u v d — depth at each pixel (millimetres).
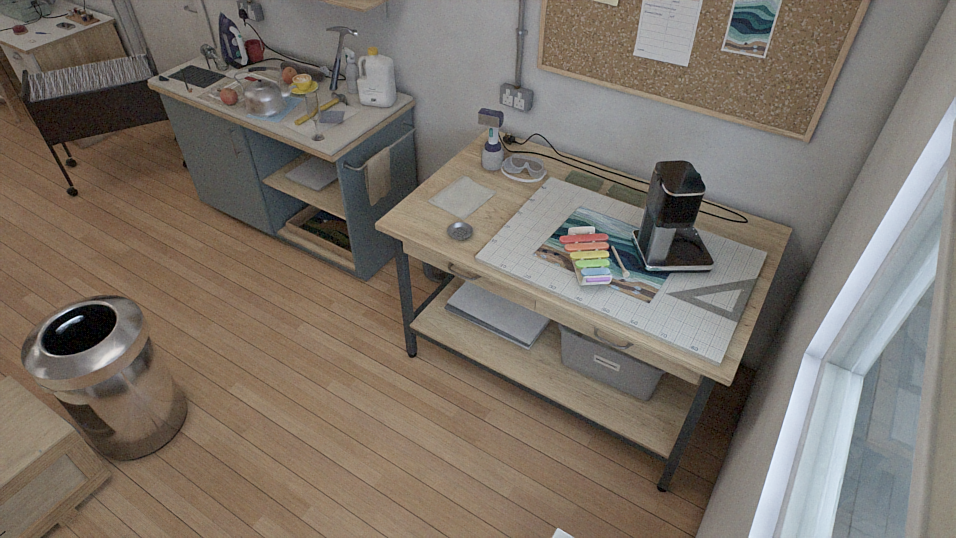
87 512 2428
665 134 2478
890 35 1874
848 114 2066
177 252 3555
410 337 2882
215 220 3771
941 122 1113
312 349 3032
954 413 576
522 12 2486
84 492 2409
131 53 4365
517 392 2848
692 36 2183
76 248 3579
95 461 2399
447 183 2602
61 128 3684
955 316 683
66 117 3660
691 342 1939
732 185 2448
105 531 2373
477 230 2375
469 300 2835
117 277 3403
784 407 1507
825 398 1398
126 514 2422
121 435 2466
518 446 2644
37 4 4134
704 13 2117
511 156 2611
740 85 2192
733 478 1941
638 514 2426
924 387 656
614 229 2343
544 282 2135
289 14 3267
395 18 2889
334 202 3140
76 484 2387
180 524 2393
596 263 2119
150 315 3196
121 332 2290
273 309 3228
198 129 3272
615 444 2652
